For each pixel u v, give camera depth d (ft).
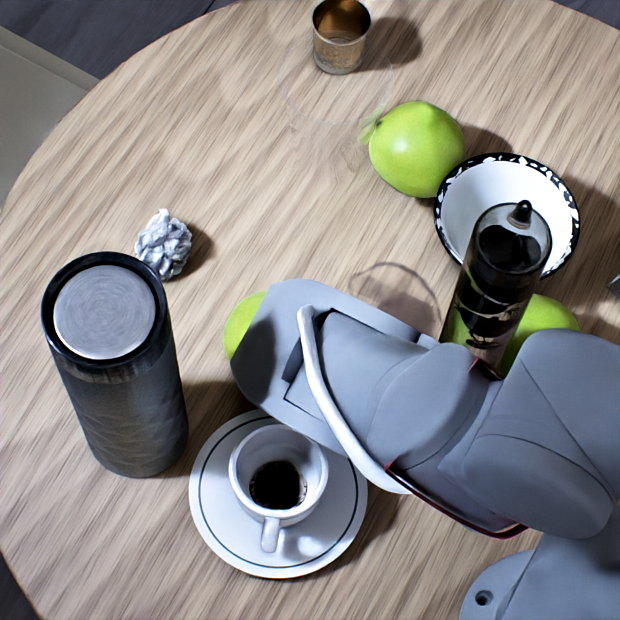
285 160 3.129
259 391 2.423
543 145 3.199
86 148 3.108
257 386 2.433
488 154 2.955
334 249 3.029
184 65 3.235
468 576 2.701
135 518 2.708
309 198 3.086
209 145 3.134
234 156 3.124
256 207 3.065
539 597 2.261
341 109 3.205
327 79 3.243
